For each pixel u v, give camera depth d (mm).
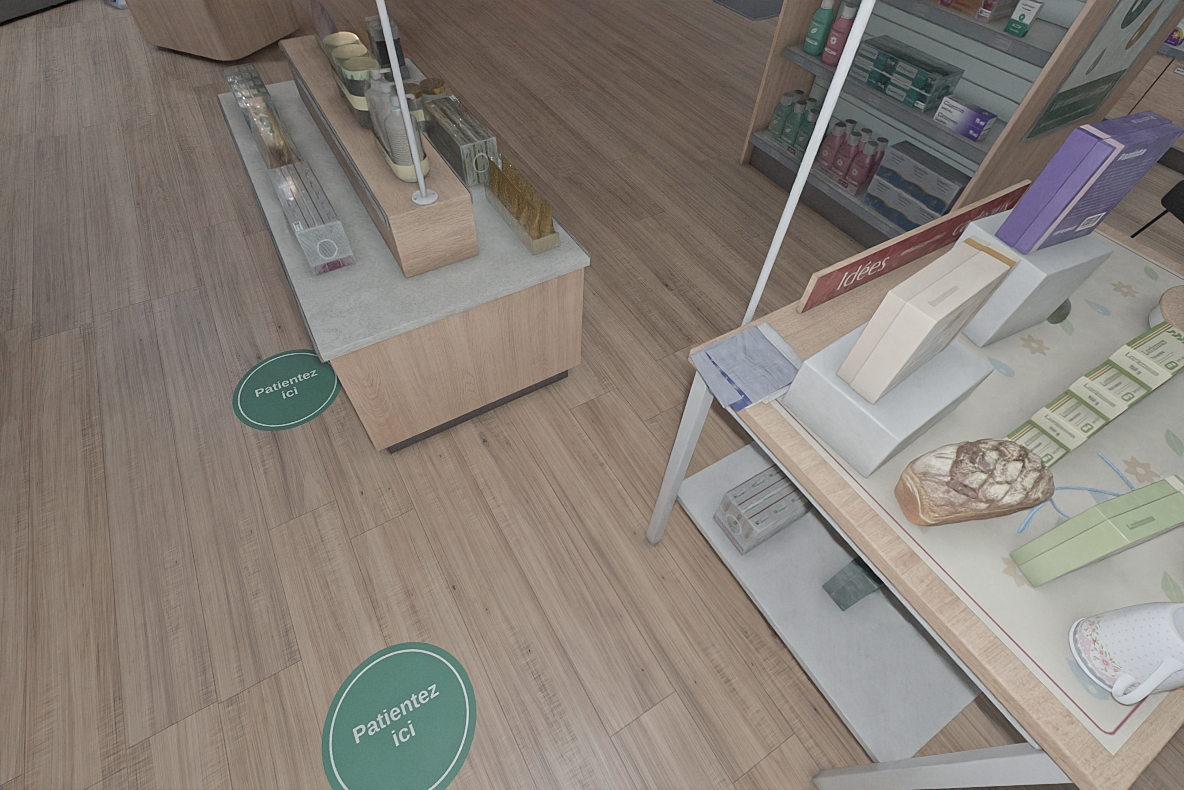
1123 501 589
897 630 1118
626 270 2201
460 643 1334
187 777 1158
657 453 1681
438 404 1554
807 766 1203
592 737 1224
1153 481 771
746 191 2574
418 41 3509
